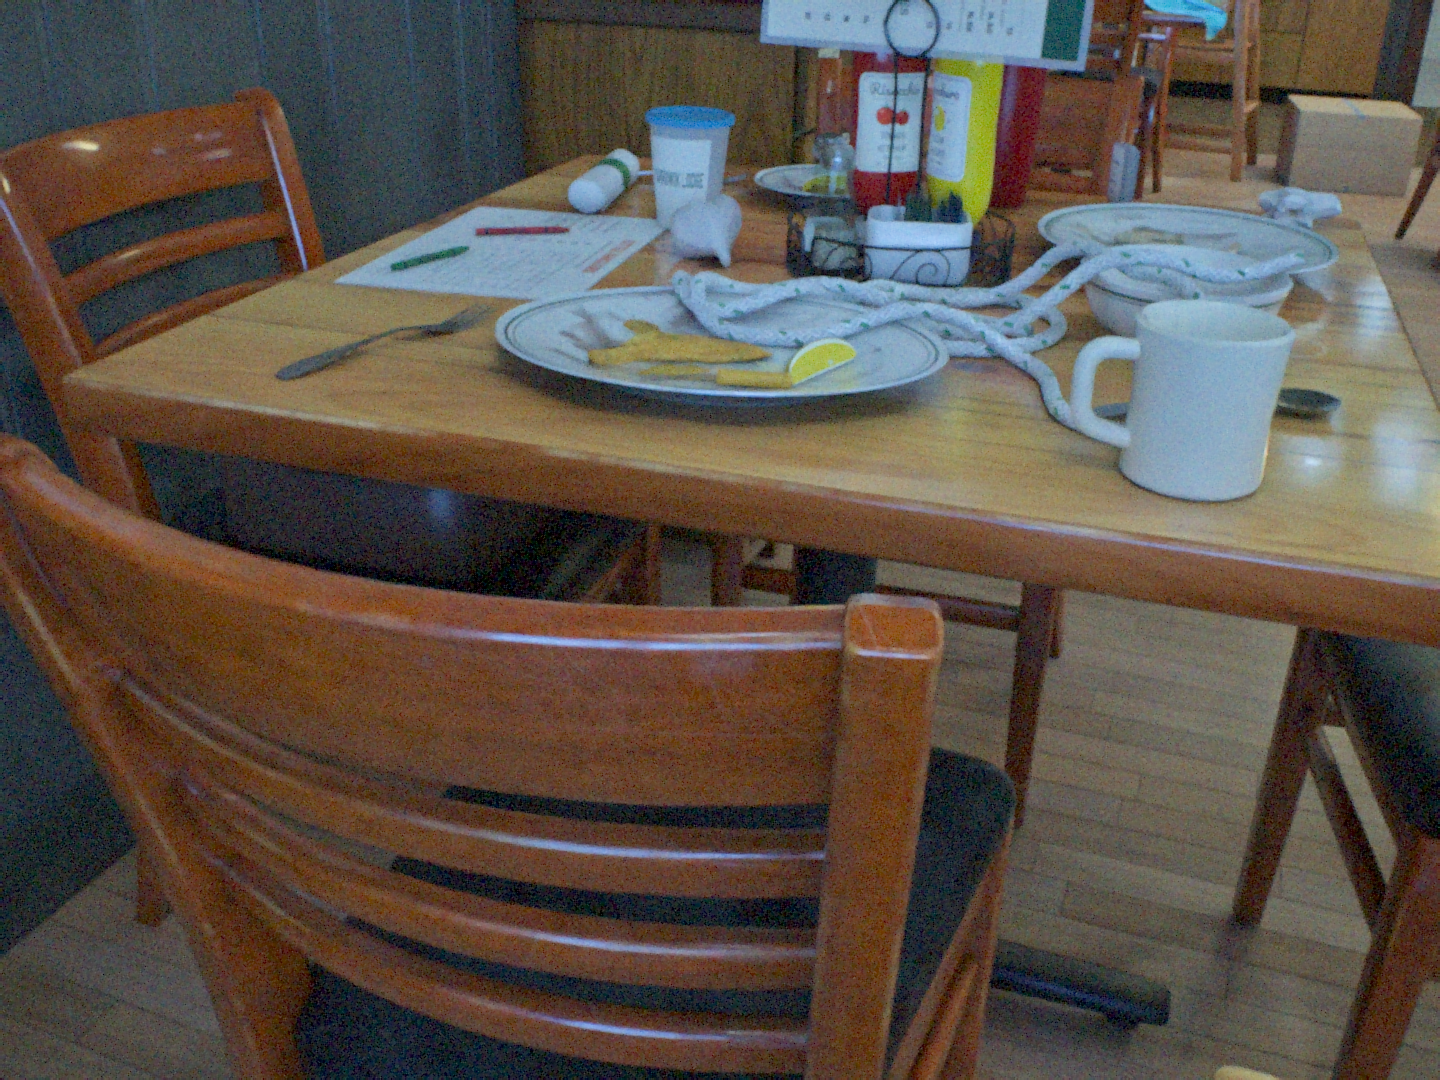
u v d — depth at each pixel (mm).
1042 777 1788
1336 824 1238
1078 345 1006
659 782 488
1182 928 1530
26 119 1307
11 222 1161
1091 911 1554
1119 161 1424
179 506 1607
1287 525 727
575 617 451
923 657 423
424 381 910
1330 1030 1392
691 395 859
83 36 1352
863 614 435
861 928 521
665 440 821
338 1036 766
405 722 487
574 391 896
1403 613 683
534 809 943
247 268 1646
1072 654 2077
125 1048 1343
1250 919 1526
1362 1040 1100
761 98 2030
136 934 1490
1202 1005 1423
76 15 1339
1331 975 1464
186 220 1535
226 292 1460
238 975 743
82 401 907
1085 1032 1387
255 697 514
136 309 1488
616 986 794
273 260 1688
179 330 1004
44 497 533
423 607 457
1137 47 7702
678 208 1194
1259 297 922
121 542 501
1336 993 1439
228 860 716
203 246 1436
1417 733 1056
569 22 2092
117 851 1595
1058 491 762
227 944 731
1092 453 814
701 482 781
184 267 1545
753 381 884
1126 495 759
